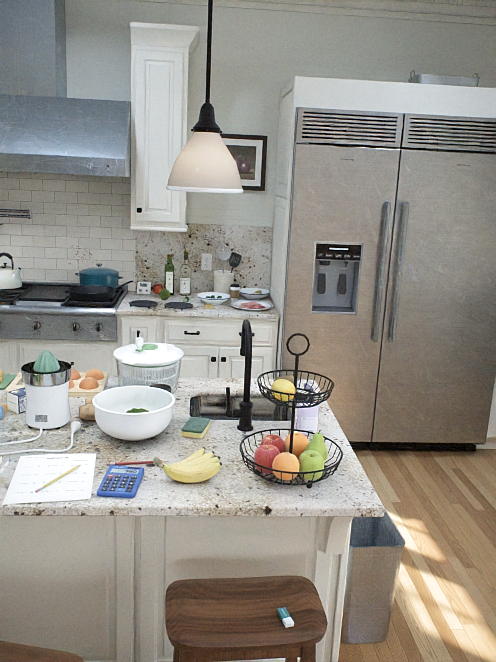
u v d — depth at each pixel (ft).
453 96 12.059
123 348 7.855
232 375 12.994
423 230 12.316
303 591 5.717
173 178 6.144
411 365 12.983
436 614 8.681
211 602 5.546
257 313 12.732
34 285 14.003
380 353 12.893
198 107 13.638
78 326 12.317
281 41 13.435
